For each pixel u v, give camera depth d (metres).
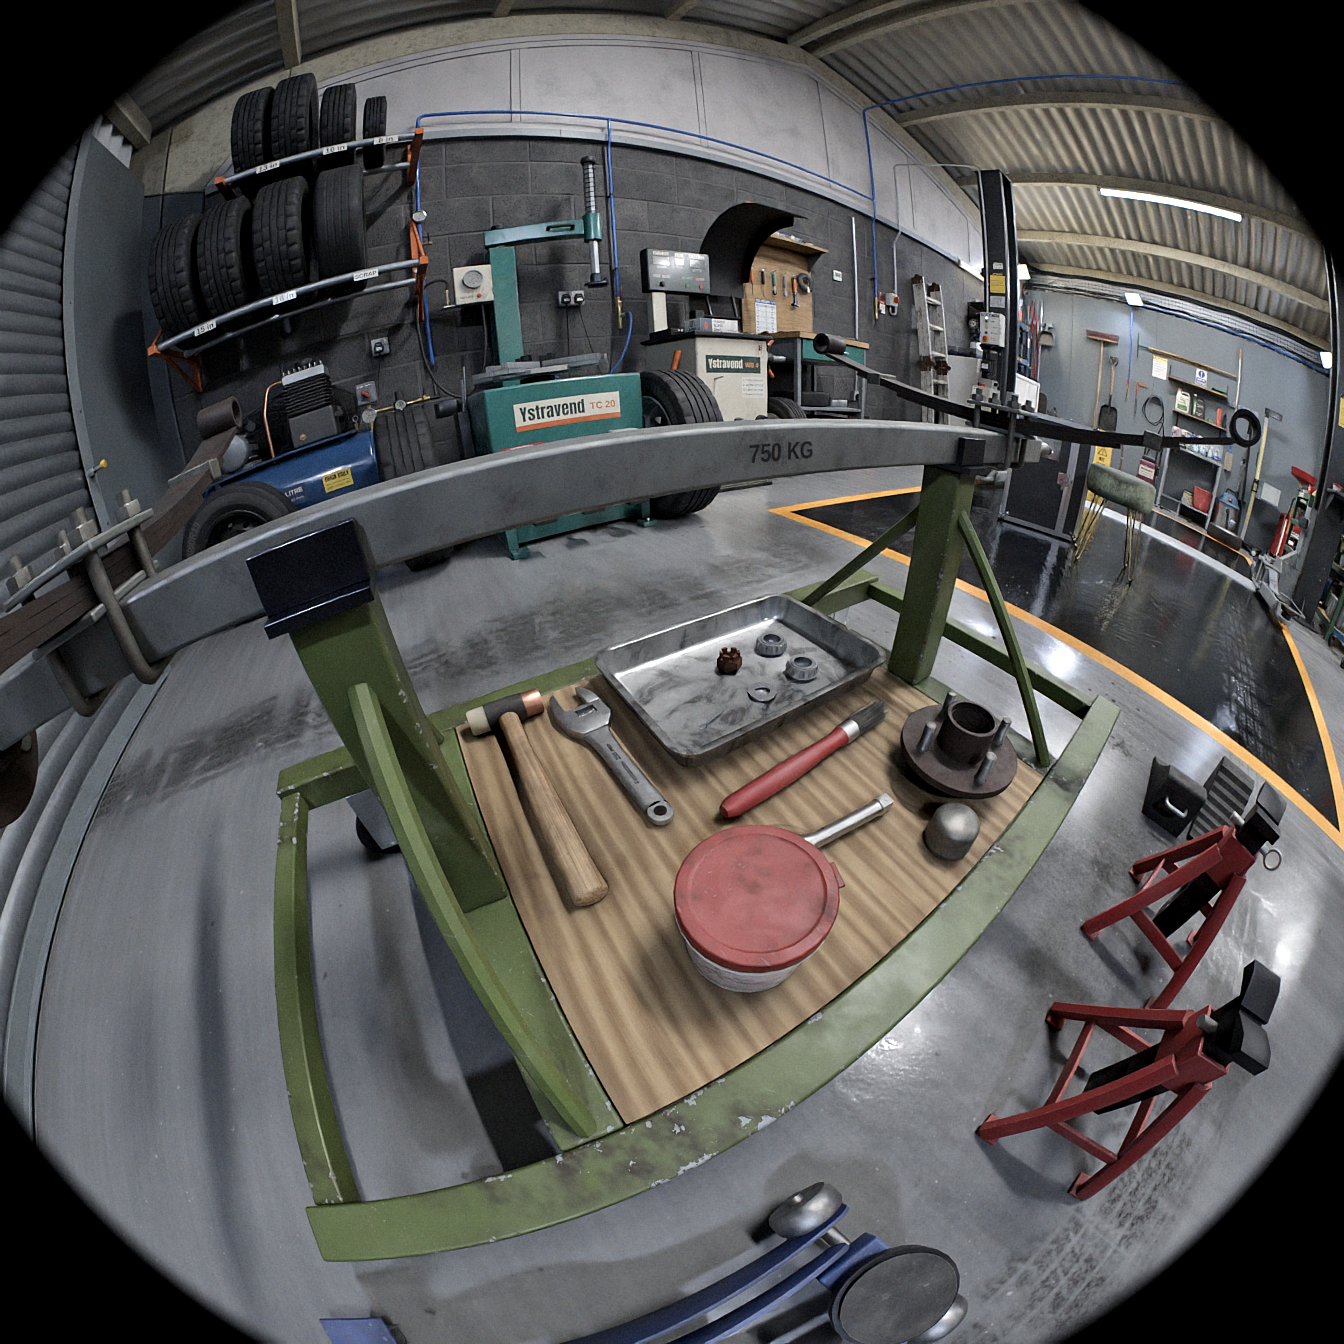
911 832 0.396
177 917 0.444
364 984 0.439
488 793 0.475
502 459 0.218
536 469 0.228
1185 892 0.294
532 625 1.203
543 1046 0.260
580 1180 0.175
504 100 1.128
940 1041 0.354
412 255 1.479
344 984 0.433
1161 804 0.487
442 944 0.504
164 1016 0.294
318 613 0.184
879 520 1.856
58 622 0.085
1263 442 1.653
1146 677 0.832
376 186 1.175
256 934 0.465
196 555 0.167
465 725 0.571
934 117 1.604
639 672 0.646
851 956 0.305
